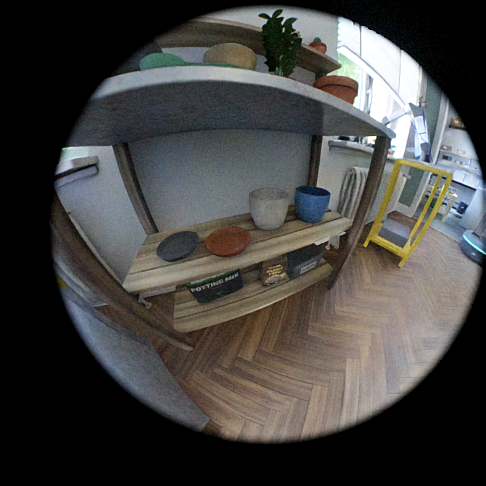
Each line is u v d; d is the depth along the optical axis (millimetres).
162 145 379
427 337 366
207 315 489
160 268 314
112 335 220
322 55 296
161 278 286
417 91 692
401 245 815
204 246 408
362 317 565
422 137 542
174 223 541
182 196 505
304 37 320
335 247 1073
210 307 524
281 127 437
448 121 1709
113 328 251
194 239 429
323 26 294
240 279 582
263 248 405
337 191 915
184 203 523
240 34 211
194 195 527
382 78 491
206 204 571
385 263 885
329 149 692
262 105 205
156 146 370
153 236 445
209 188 543
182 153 427
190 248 388
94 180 296
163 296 659
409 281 702
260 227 489
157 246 394
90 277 139
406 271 783
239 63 198
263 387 341
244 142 508
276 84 134
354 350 432
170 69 81
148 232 451
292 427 209
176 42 188
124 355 203
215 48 165
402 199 1715
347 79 238
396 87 582
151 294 639
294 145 605
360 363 377
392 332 456
